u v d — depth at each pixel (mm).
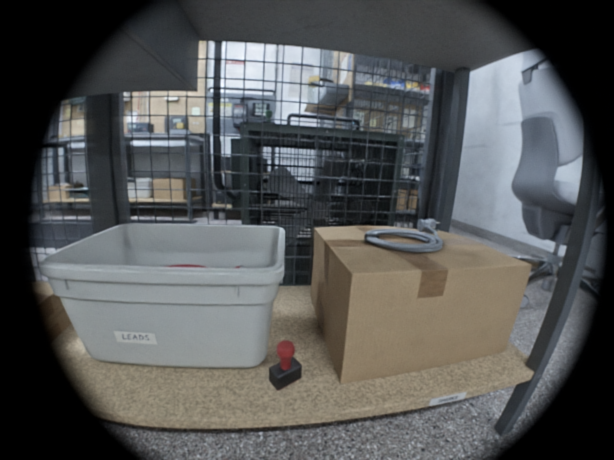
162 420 304
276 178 902
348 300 360
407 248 444
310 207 920
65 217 2191
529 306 1025
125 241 532
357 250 448
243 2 403
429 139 737
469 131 2429
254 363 404
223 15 445
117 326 349
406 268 374
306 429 492
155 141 2615
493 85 2070
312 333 523
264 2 405
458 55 552
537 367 401
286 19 465
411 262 399
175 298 337
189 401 339
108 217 639
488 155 2198
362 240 518
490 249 501
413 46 541
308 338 506
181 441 433
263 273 337
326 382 398
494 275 405
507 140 1976
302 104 2762
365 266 374
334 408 350
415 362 417
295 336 510
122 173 630
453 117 659
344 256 412
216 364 394
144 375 373
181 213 2630
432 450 443
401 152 846
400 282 365
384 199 977
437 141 736
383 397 371
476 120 2323
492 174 2160
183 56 451
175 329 361
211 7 413
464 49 516
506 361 443
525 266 418
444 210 709
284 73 2647
